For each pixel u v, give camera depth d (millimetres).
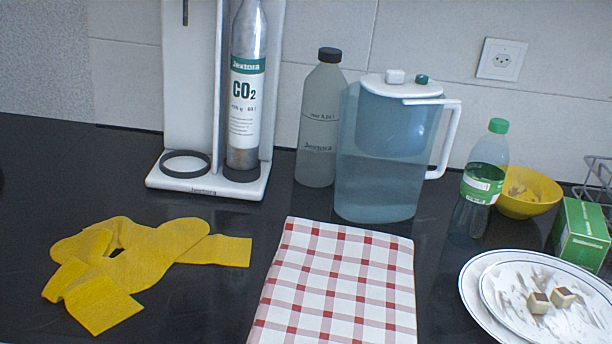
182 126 1108
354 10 1100
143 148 1187
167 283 828
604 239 924
